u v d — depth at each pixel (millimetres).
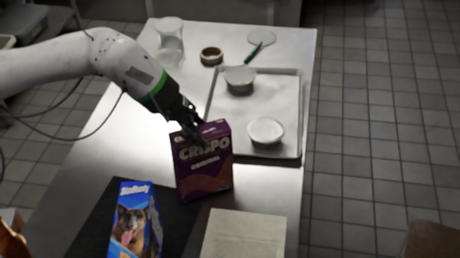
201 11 3504
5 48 2866
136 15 3689
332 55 3319
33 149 2731
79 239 1227
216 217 1264
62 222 1274
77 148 1479
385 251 2163
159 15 3597
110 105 1628
